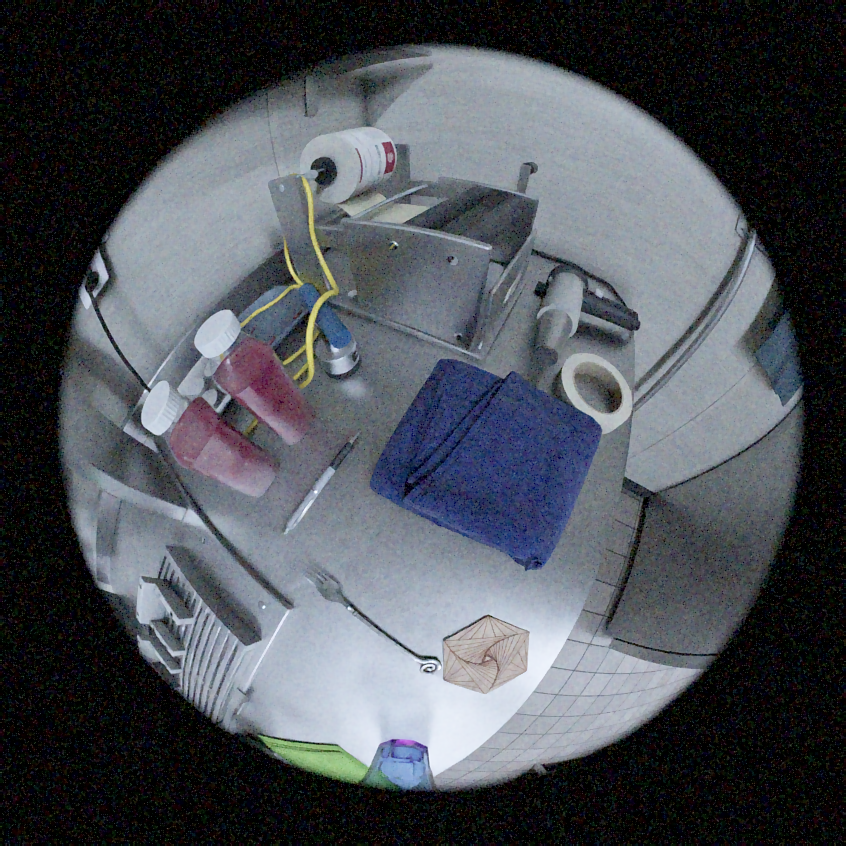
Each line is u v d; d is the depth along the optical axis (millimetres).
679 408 606
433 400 290
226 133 123
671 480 869
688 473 766
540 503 224
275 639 178
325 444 286
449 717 148
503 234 383
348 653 185
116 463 130
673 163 133
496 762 387
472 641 194
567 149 275
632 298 476
